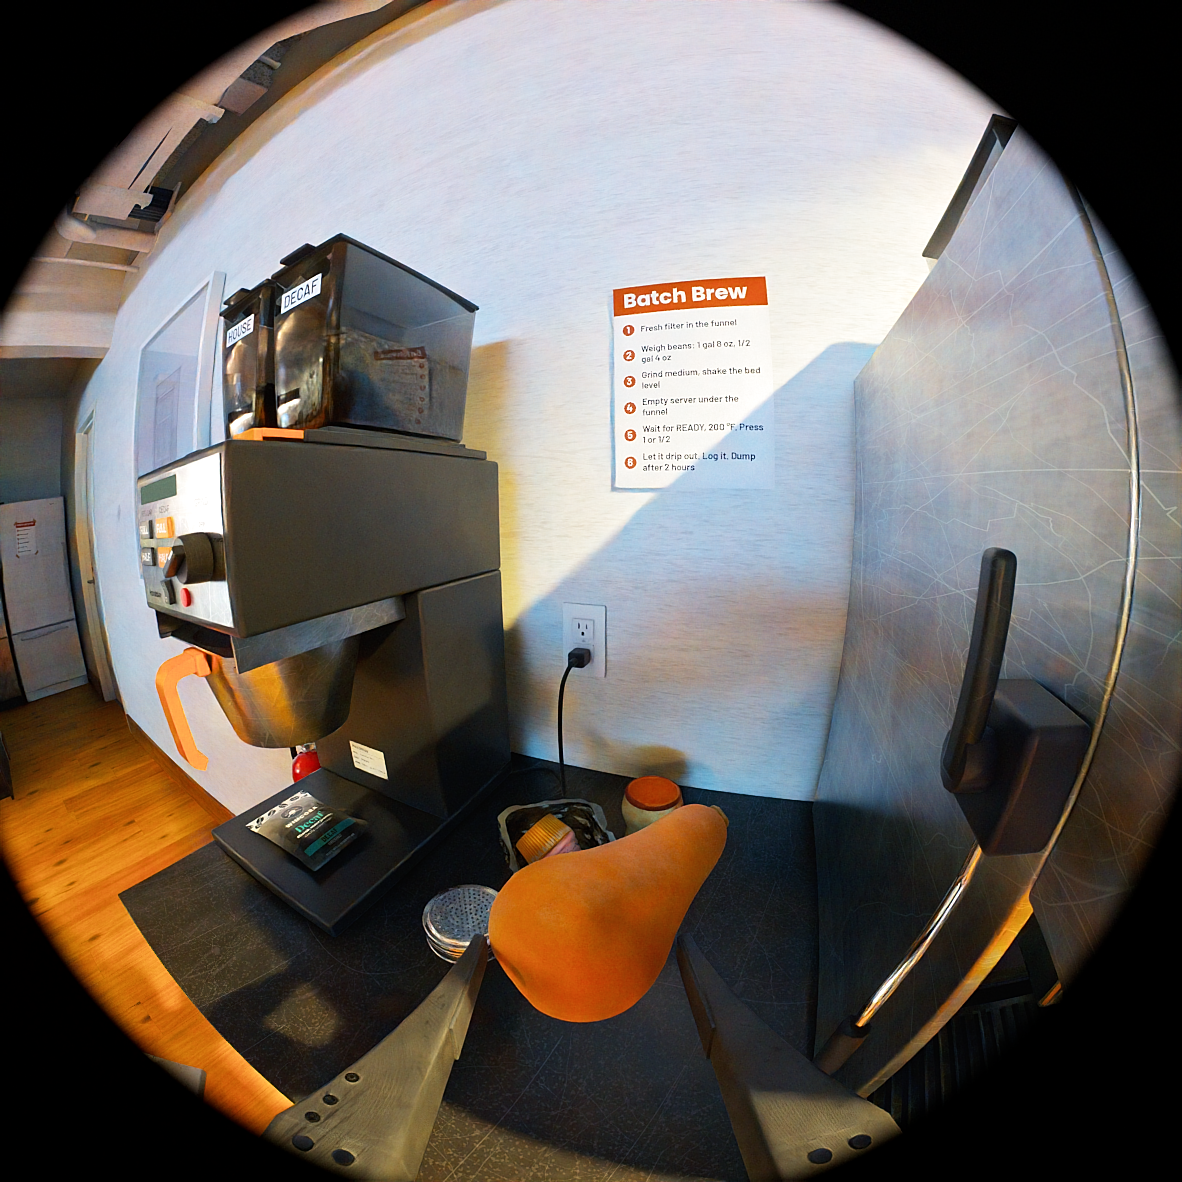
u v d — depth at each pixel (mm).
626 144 537
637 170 543
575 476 673
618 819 610
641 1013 306
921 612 266
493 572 643
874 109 368
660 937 129
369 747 586
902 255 435
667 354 586
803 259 493
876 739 336
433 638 525
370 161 719
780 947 363
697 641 645
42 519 2174
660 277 571
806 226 478
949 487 220
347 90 713
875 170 410
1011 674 142
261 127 872
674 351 582
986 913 109
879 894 238
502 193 629
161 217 1186
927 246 347
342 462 382
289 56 780
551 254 622
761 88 429
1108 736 71
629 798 537
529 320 656
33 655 2103
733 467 582
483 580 618
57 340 1208
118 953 681
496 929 132
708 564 622
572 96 542
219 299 979
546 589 722
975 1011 167
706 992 103
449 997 101
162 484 329
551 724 762
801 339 520
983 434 170
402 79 649
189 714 1458
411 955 363
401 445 454
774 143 456
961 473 201
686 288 557
